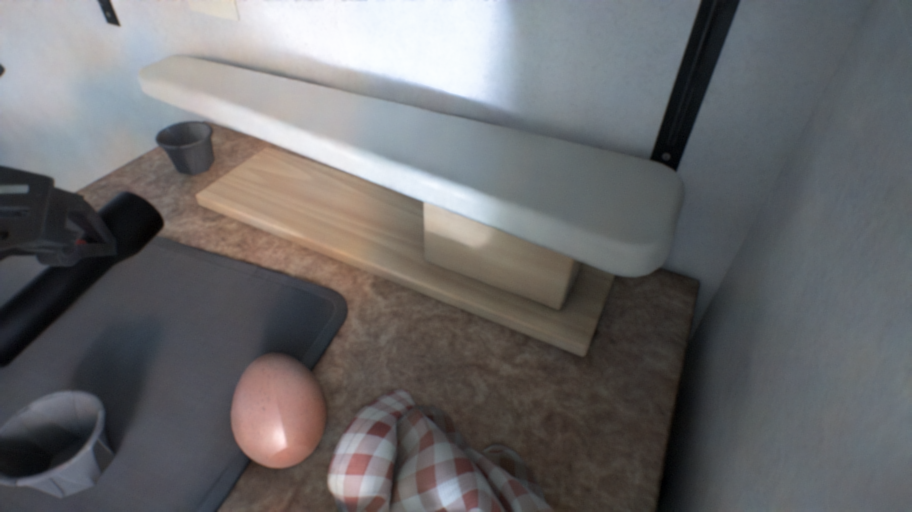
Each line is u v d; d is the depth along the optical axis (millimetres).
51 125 886
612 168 388
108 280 451
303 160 582
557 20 397
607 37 388
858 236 211
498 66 443
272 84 480
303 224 499
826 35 328
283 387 314
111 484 322
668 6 358
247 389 316
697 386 416
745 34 347
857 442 159
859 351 177
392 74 498
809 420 197
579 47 402
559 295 413
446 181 372
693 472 336
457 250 435
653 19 367
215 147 624
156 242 489
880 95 242
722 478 274
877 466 146
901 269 169
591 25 388
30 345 398
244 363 391
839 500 158
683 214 447
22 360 388
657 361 407
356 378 388
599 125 433
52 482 295
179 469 330
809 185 302
